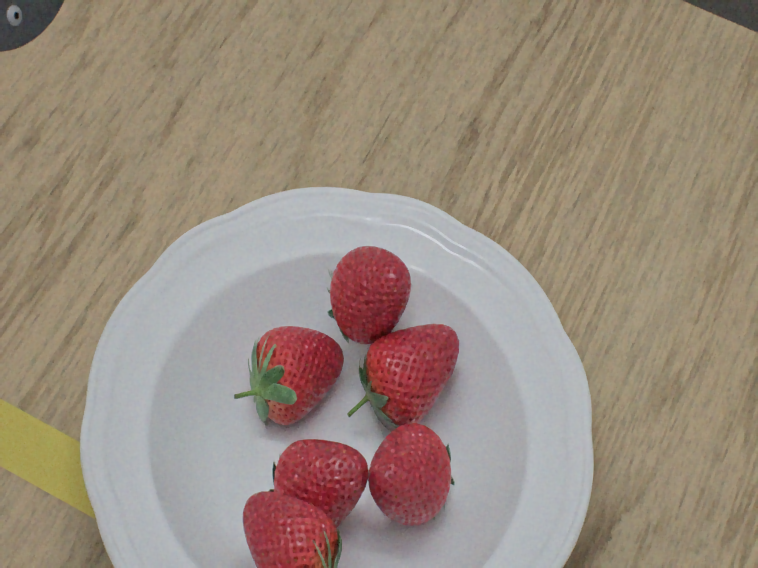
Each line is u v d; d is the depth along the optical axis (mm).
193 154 1020
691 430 928
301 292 929
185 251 917
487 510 870
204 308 907
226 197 1003
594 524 895
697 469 915
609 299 974
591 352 953
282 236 932
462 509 881
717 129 1046
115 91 1044
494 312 910
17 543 876
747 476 914
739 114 1053
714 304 975
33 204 995
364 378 890
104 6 1082
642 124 1046
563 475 854
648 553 887
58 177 1006
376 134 1034
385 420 894
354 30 1079
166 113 1036
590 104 1053
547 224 1001
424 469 850
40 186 1002
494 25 1086
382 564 865
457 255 927
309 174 1015
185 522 855
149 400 873
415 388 881
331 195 942
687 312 971
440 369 886
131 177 1008
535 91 1057
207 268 917
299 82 1054
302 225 935
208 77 1053
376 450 864
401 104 1047
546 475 857
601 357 952
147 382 878
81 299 960
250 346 921
